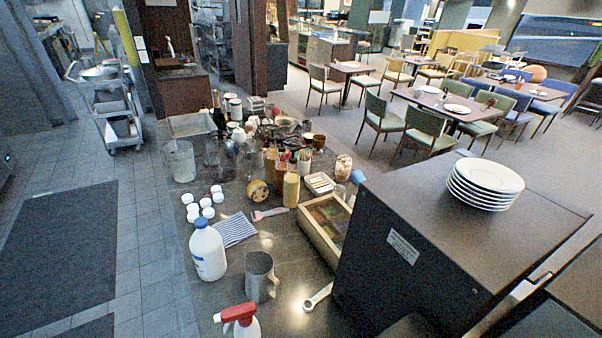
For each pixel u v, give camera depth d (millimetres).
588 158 3627
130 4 2344
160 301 1727
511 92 3355
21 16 3094
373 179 584
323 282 907
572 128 4494
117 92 3115
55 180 2715
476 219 492
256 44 4456
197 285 877
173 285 1823
